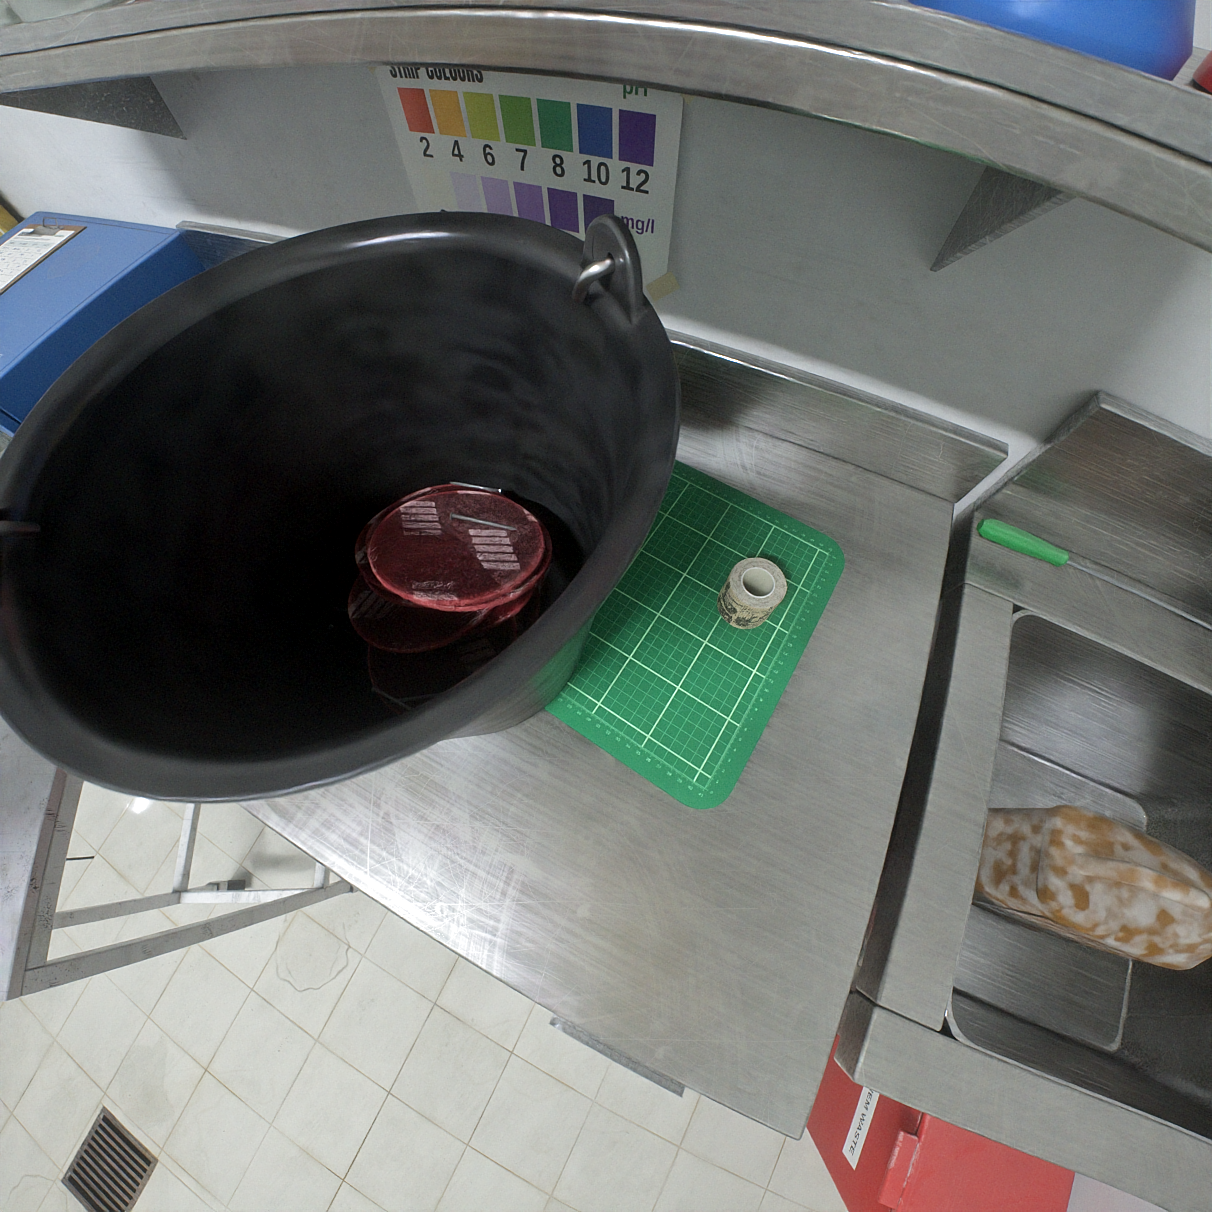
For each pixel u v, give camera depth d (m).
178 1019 0.947
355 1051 0.931
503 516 0.348
